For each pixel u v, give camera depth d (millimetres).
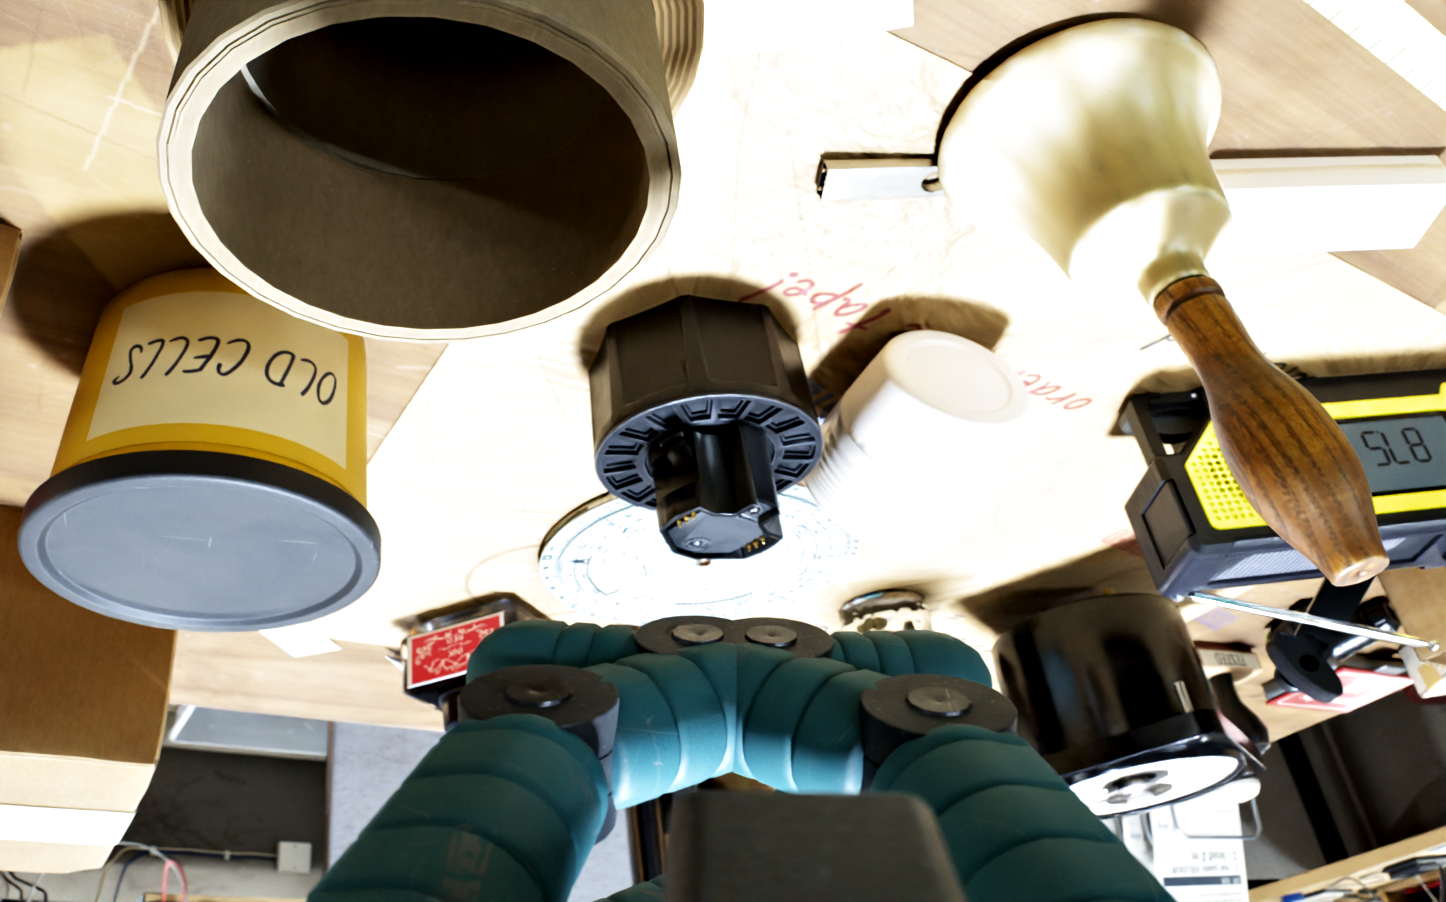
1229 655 709
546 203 247
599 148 243
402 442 420
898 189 335
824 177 329
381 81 270
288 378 319
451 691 515
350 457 328
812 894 53
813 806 62
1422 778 2565
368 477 436
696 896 53
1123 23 295
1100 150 293
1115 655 551
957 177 325
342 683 596
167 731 2589
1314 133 343
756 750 138
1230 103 329
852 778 131
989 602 610
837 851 57
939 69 306
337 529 313
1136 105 295
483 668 149
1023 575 587
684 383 349
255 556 320
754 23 286
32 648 397
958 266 376
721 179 330
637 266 224
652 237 217
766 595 553
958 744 121
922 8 289
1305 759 2751
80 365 361
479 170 260
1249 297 410
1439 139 351
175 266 331
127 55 269
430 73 279
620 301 370
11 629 396
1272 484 249
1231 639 711
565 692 130
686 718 135
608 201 232
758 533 364
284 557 323
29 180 296
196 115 179
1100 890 95
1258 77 321
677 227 345
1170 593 435
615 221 227
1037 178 304
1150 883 98
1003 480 500
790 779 137
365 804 1652
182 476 281
